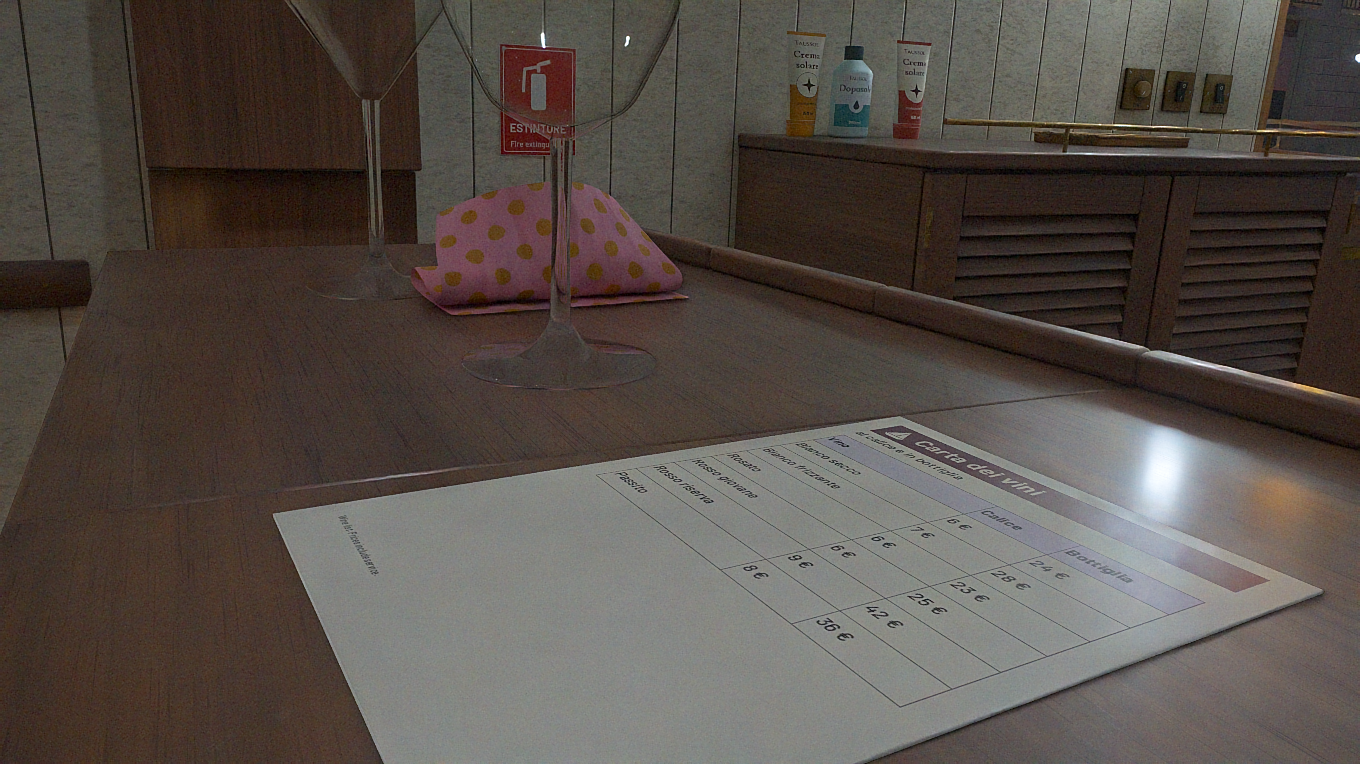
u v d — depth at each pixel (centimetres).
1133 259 145.9
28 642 19.5
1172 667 20.3
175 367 38.7
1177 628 21.6
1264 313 163.9
